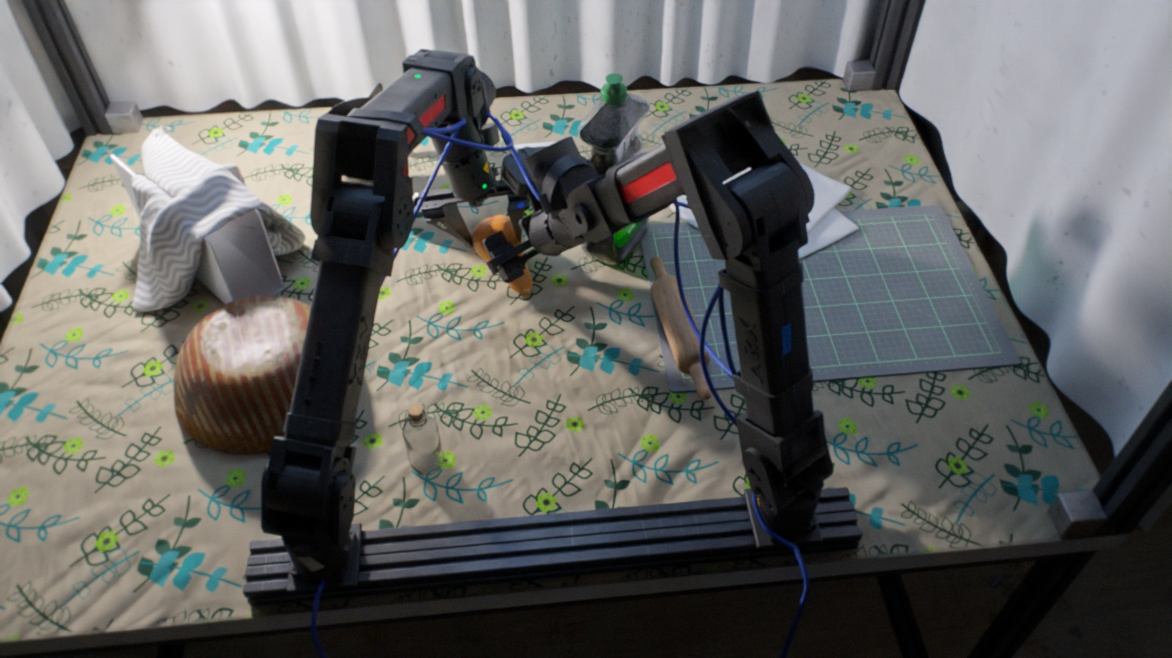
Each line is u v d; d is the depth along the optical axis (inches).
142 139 58.63
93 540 40.40
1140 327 40.72
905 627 64.14
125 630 37.84
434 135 36.43
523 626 72.94
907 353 47.42
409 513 41.36
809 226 52.84
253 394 42.17
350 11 56.45
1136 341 41.19
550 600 39.78
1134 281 40.09
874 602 74.41
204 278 49.35
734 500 40.52
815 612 73.84
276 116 60.28
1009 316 49.28
